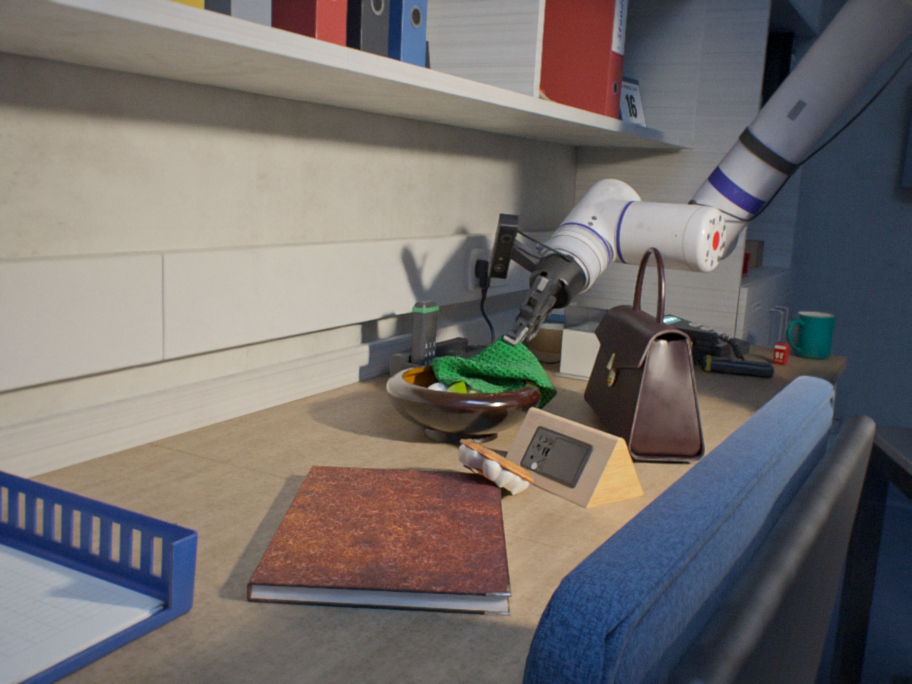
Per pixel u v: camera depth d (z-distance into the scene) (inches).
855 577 59.28
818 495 16.54
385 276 58.98
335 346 58.30
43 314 36.76
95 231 40.74
